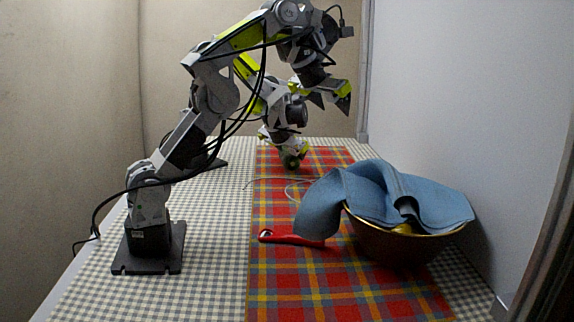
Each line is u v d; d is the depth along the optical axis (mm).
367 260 623
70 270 537
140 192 559
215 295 523
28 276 697
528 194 448
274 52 1606
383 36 1133
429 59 798
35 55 734
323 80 697
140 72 1593
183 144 583
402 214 513
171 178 583
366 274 583
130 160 1509
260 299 519
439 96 756
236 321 471
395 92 1043
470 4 588
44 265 776
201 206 811
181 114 977
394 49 1036
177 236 664
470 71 616
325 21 666
